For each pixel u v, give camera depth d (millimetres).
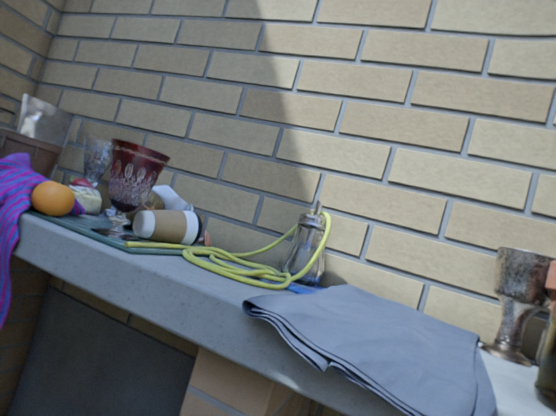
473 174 625
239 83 825
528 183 593
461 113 648
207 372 424
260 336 366
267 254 740
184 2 916
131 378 814
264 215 754
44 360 917
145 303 421
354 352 314
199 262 517
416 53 688
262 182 767
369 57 720
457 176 633
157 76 913
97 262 455
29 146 728
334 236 695
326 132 734
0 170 588
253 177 777
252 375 404
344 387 330
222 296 389
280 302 362
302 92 766
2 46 979
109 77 973
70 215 664
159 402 780
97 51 1007
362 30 734
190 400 427
